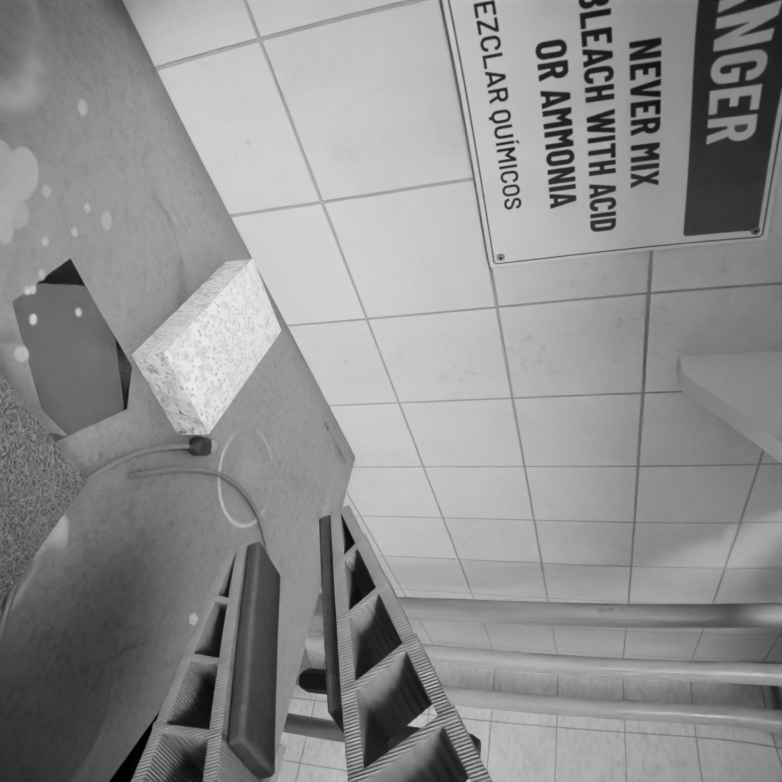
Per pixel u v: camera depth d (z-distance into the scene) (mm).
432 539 757
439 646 792
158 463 344
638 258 400
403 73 335
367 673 61
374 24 318
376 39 324
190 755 64
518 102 334
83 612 285
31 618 256
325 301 477
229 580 84
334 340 510
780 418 397
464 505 680
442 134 359
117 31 321
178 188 373
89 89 301
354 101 353
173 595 350
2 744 239
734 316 421
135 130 336
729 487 571
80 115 295
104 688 293
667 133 331
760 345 436
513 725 962
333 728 651
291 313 494
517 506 662
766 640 827
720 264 392
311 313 490
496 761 930
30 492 215
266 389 465
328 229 425
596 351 469
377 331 493
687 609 562
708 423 509
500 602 617
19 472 211
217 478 398
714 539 645
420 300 459
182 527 361
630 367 475
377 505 715
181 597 357
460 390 531
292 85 351
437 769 55
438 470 635
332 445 582
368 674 61
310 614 521
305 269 456
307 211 416
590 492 617
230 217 429
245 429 433
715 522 620
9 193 255
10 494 207
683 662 699
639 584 753
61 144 284
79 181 295
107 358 310
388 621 72
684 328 437
